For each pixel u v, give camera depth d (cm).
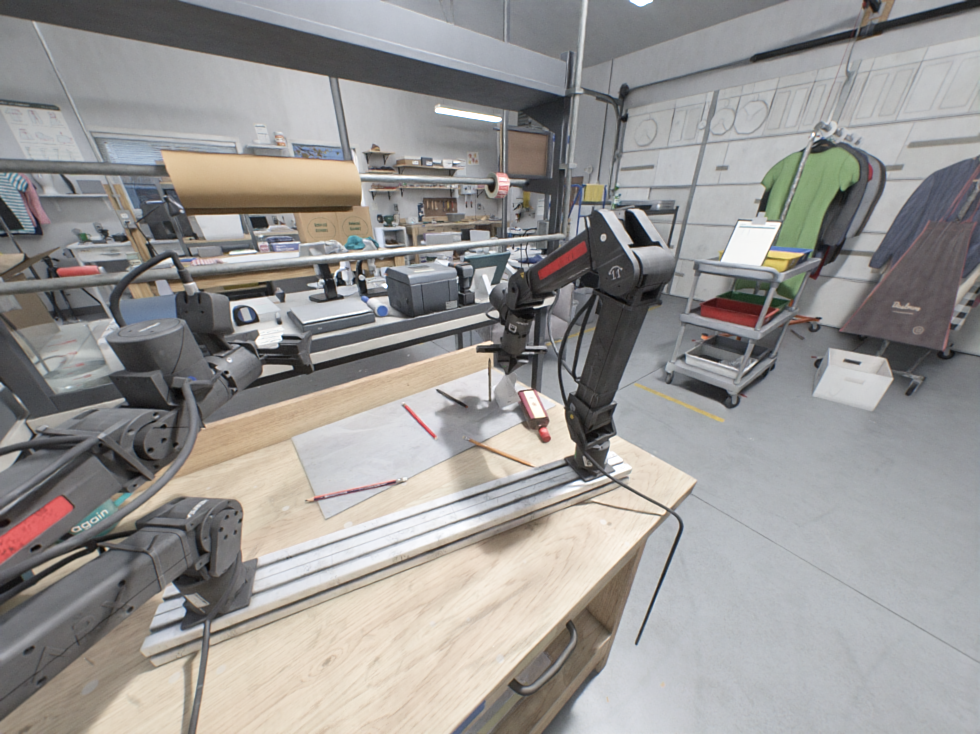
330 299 144.8
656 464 71.4
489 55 98.8
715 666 105.8
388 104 552.8
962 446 199.1
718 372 243.8
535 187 143.1
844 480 175.4
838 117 332.4
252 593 44.5
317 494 64.0
